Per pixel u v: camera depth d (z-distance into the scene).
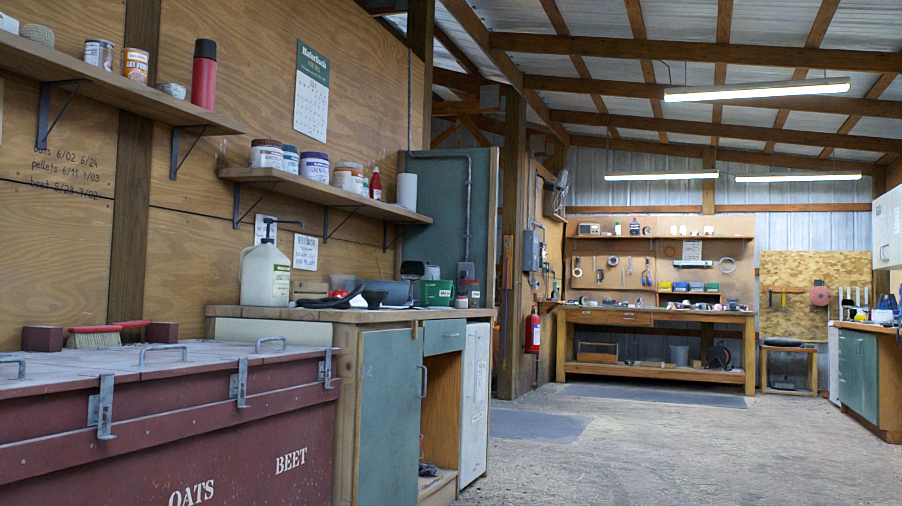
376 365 2.461
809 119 6.896
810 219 8.282
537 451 4.513
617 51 5.411
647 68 6.035
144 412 1.519
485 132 9.666
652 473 4.026
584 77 6.611
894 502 3.581
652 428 5.474
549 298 7.805
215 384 1.740
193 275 2.492
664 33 5.282
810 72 5.585
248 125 2.785
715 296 8.366
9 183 1.828
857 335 5.820
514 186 6.817
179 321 2.427
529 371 7.372
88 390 1.380
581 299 8.340
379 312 2.480
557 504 3.356
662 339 8.713
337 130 3.461
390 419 2.576
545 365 8.125
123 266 2.190
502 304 6.773
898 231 5.715
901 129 6.692
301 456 2.117
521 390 7.052
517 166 6.823
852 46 4.955
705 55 5.196
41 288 1.919
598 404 6.654
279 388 2.004
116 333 2.082
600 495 3.535
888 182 7.755
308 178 2.764
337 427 2.352
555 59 6.367
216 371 1.743
